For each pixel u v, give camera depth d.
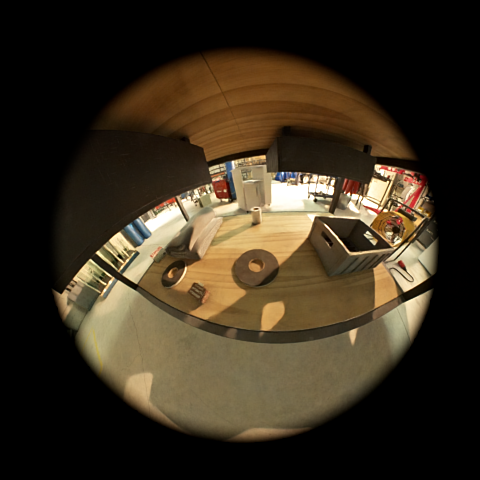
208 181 0.294
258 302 0.314
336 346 0.189
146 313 0.445
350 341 0.168
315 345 0.238
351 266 0.246
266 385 0.153
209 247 0.621
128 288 0.638
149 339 0.297
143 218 4.443
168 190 0.142
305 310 0.248
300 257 0.429
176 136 0.146
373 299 0.150
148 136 0.061
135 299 0.534
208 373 0.209
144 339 0.286
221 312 0.302
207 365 0.242
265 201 1.490
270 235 0.607
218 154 0.480
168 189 0.141
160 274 0.491
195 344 0.327
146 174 0.088
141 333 0.313
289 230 0.614
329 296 0.252
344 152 0.164
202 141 0.241
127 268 0.955
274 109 0.103
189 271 0.483
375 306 0.128
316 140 0.179
